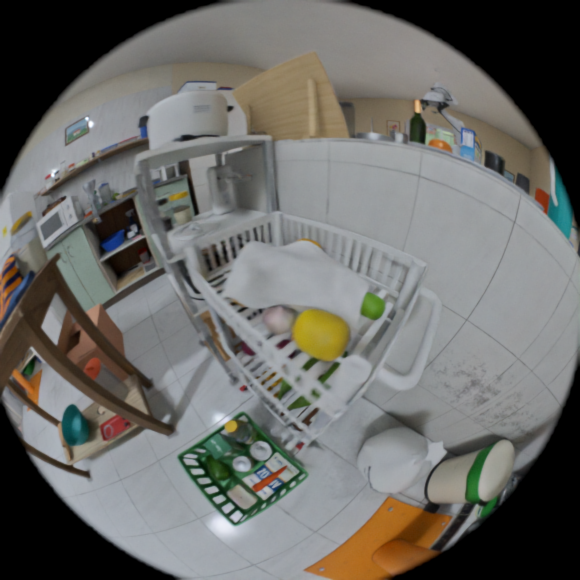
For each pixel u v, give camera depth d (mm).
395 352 493
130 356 905
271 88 321
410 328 419
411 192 268
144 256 1601
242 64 961
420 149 201
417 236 306
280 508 375
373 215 360
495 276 193
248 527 292
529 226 87
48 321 603
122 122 712
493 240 173
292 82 274
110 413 476
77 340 681
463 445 333
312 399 202
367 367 137
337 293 333
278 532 278
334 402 160
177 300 1312
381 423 621
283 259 341
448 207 224
